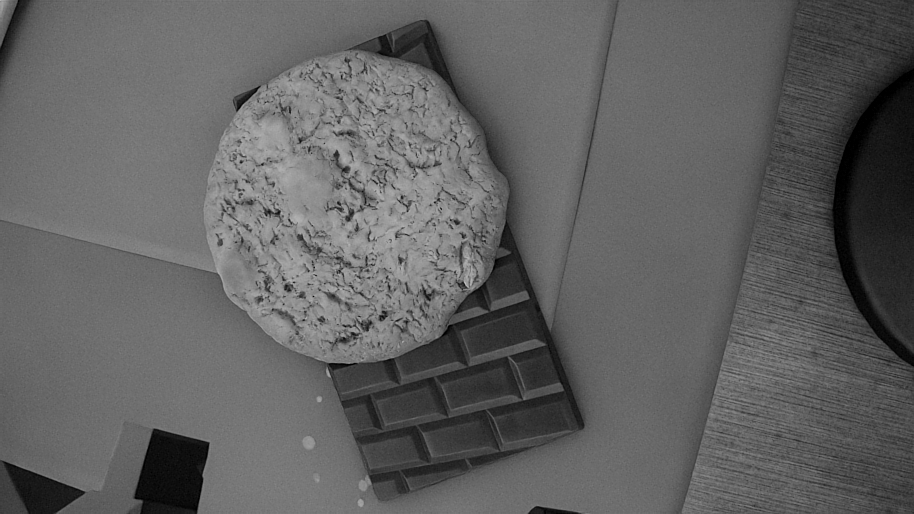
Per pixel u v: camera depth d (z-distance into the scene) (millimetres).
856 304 935
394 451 241
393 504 248
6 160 266
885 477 931
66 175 263
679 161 247
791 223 961
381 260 234
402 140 235
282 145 237
